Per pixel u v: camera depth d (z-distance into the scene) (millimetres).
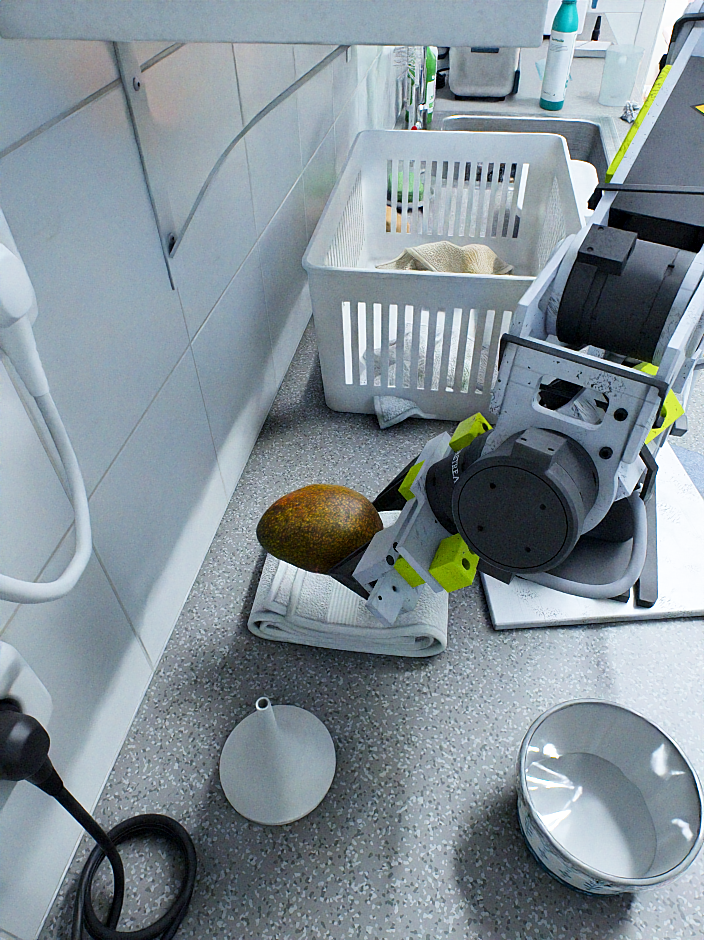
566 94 1749
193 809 481
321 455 753
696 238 360
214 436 641
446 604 569
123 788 493
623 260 307
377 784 491
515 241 1037
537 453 287
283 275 811
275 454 756
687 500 675
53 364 375
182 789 492
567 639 575
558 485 286
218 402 641
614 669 553
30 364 277
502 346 325
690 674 548
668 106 358
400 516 429
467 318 680
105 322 423
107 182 407
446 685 546
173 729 525
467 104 1706
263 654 571
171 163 487
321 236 734
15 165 326
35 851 415
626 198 342
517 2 257
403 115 1653
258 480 726
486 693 541
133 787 493
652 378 286
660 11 2465
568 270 326
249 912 434
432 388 792
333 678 553
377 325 945
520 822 459
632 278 313
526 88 1799
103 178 402
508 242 1040
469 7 261
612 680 546
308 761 478
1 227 271
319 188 939
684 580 603
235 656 570
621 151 353
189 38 288
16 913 402
